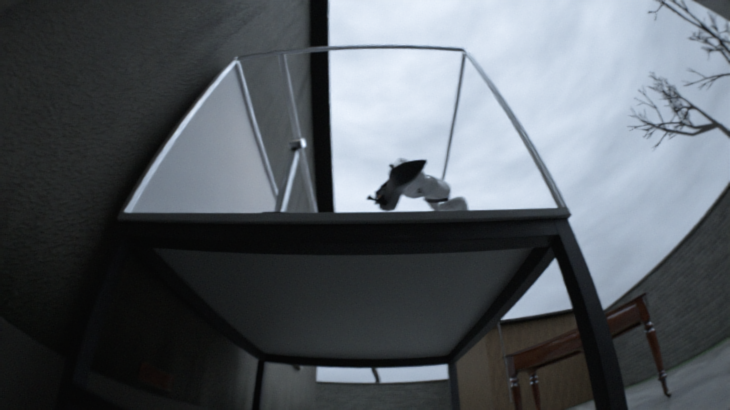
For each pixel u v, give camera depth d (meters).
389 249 0.630
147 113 0.858
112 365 0.598
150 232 0.634
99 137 0.633
